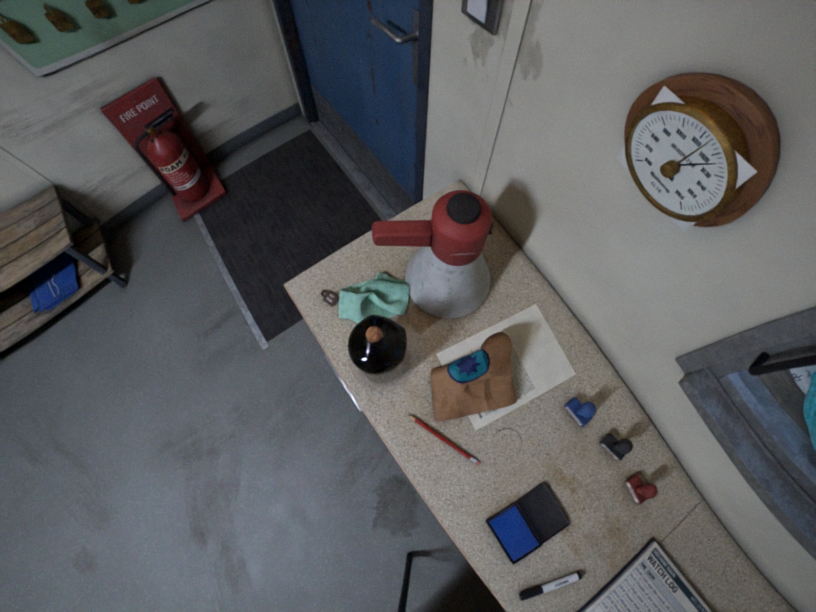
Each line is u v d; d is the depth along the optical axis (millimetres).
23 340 1657
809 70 289
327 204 1844
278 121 1970
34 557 1374
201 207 1828
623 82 439
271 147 1956
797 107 305
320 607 1344
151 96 1383
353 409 1574
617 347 806
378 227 683
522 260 931
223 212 1841
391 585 1373
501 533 745
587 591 714
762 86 316
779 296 407
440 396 815
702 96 351
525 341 874
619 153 475
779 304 412
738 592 703
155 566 1372
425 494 783
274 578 1375
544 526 756
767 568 693
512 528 747
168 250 1788
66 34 1074
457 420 826
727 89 328
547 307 897
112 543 1393
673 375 677
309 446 1531
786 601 701
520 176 775
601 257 698
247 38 1455
